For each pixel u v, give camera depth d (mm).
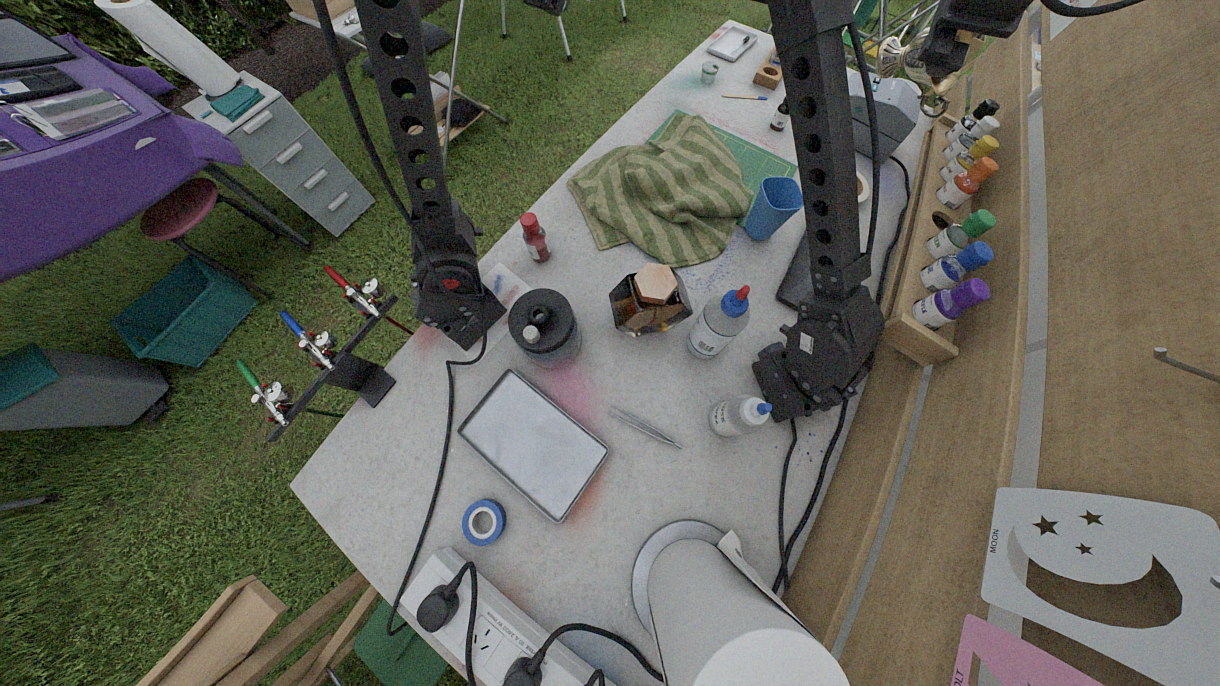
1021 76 429
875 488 328
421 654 679
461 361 473
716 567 278
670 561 328
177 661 294
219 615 309
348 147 1704
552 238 556
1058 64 365
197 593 914
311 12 925
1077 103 306
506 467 418
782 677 160
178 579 927
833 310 288
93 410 992
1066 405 190
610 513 400
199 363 1205
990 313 296
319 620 396
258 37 2086
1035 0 1107
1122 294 191
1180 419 147
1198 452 139
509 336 488
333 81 1986
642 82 1925
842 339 291
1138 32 293
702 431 439
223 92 973
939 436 285
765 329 496
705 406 452
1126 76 275
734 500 406
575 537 389
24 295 1336
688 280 527
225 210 1562
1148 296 179
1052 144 311
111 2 775
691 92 717
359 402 448
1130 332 178
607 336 490
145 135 765
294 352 1254
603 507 403
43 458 1052
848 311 285
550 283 523
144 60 1874
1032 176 562
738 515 399
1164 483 141
